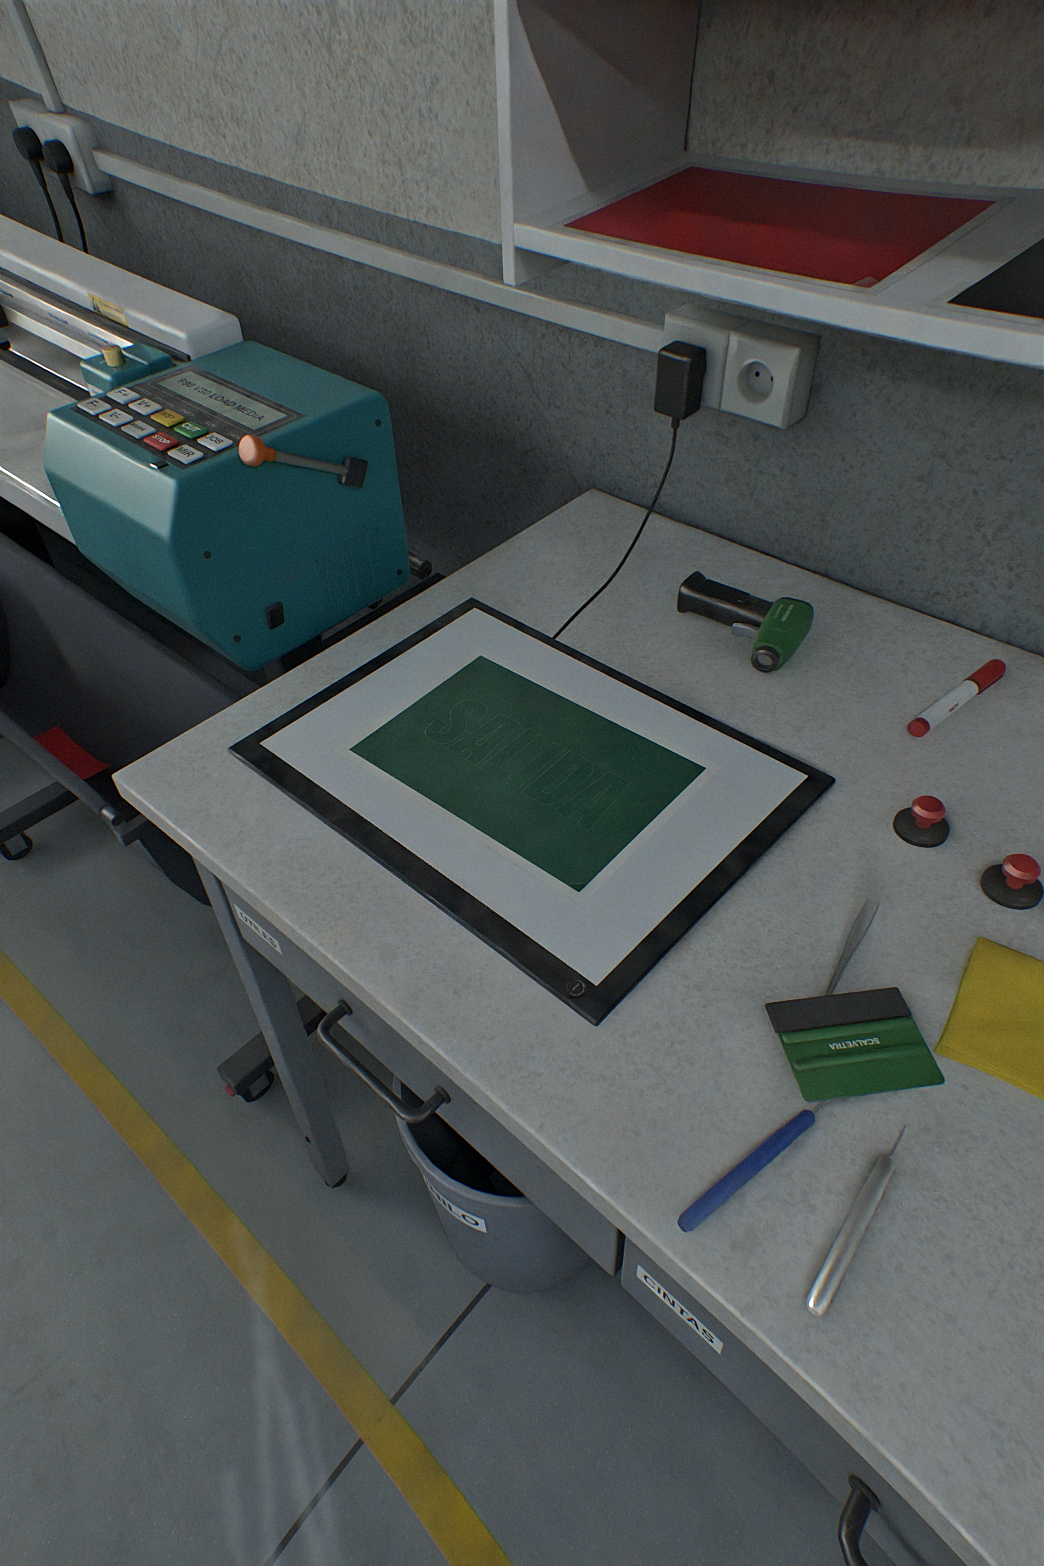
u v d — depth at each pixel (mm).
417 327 1382
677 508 1233
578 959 751
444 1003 738
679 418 1067
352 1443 1329
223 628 1040
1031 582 984
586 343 1195
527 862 823
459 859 829
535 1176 780
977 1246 608
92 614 1525
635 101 914
